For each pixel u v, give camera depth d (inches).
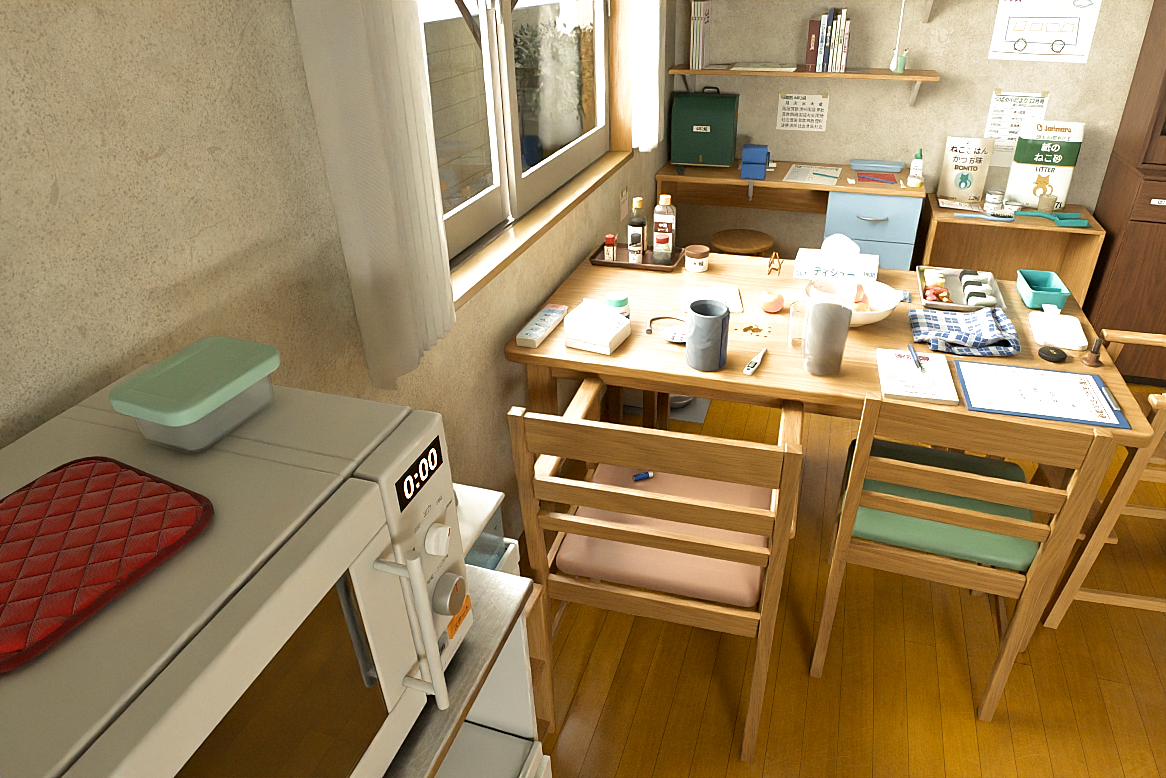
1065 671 68.29
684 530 62.48
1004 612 65.33
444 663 30.09
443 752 28.14
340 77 37.71
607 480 68.87
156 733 15.82
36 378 28.27
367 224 41.55
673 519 51.43
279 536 21.21
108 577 19.21
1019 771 59.91
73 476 23.24
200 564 20.23
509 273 71.55
